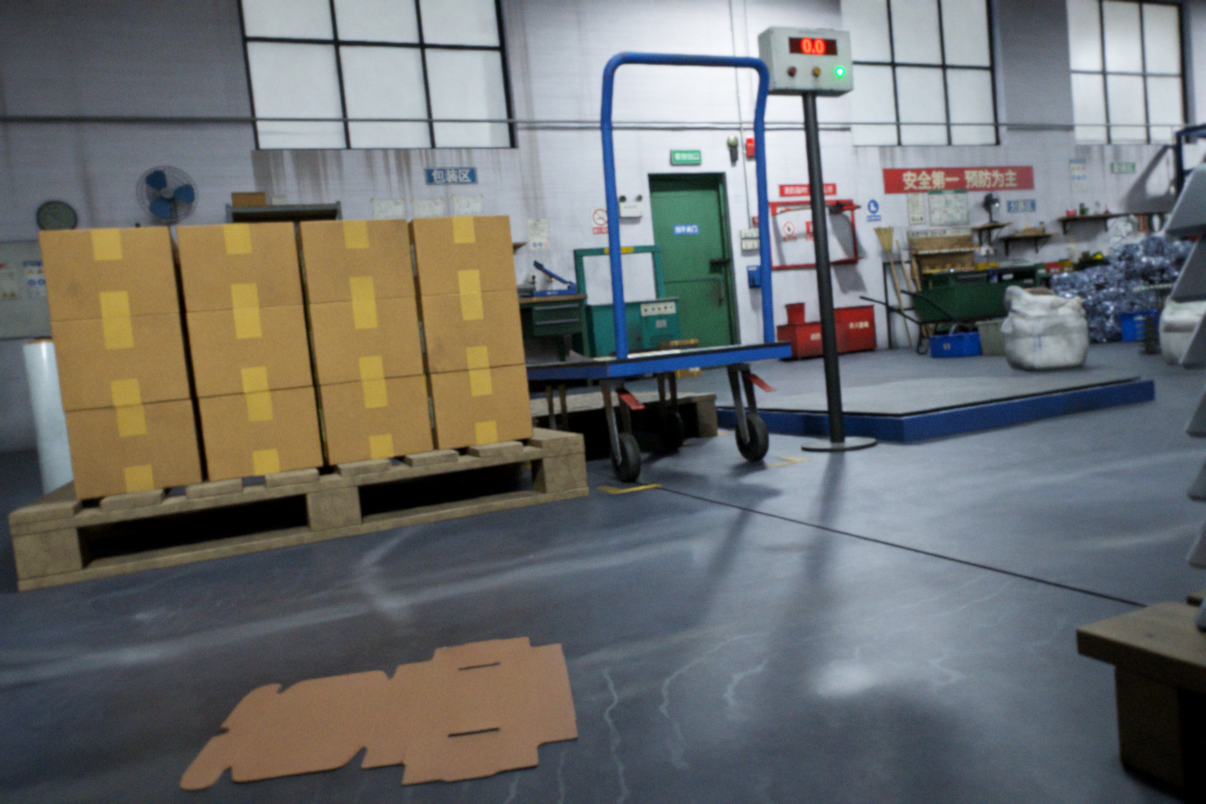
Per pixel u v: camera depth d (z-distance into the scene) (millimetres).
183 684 965
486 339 1942
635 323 8148
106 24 7054
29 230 6879
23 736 859
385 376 1859
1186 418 2209
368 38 7985
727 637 938
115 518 1594
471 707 813
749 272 9408
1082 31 11463
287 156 7600
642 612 1057
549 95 8507
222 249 1734
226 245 1737
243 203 7018
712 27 9183
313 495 1727
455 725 776
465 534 1653
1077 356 4242
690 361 2037
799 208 9445
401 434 1877
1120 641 592
